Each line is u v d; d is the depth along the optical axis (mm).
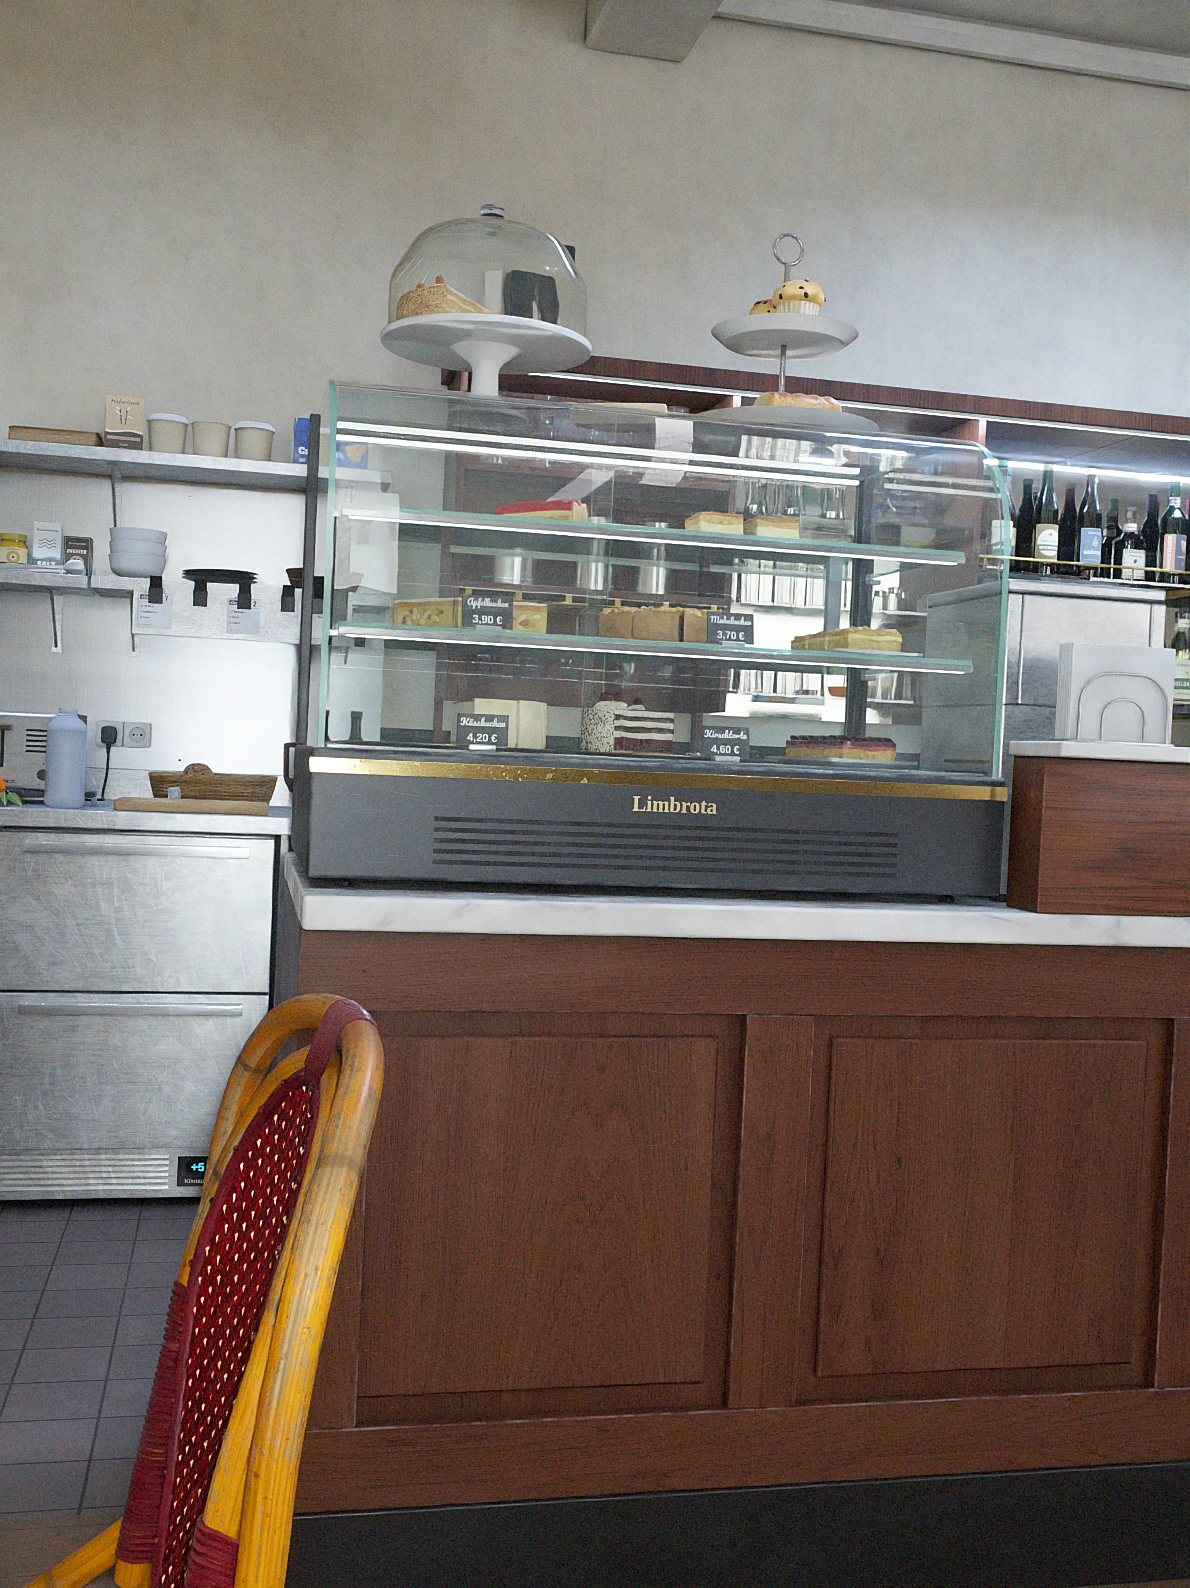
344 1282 1884
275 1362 671
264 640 3911
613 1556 1963
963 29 4445
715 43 4381
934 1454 2061
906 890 2052
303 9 4133
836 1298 2032
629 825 1967
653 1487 1978
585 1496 1960
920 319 4542
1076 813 2027
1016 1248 2086
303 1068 914
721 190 4399
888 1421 2046
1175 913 2063
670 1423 1980
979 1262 2075
